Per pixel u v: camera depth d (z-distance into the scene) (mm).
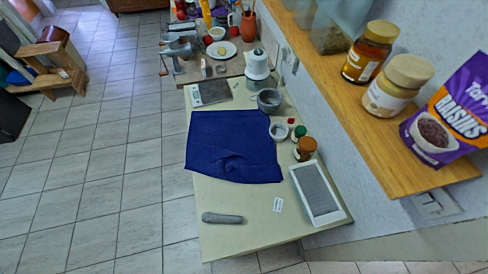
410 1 387
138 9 3272
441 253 415
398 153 348
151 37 3013
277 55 1117
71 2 3676
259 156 857
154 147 1934
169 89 2383
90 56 2753
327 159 819
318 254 1101
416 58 334
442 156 308
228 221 693
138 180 1746
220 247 671
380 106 368
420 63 327
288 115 990
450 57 342
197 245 1465
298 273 1368
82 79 2339
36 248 1458
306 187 708
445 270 1374
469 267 1383
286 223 712
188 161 855
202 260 650
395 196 311
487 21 290
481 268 1380
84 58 2729
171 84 2432
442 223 412
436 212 410
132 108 2216
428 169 331
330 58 499
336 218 648
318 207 670
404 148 354
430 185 316
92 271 1379
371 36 364
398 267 1385
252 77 996
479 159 331
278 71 1170
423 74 312
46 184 1729
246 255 1428
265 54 938
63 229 1528
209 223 713
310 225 708
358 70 413
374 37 361
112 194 1678
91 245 1467
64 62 2111
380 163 337
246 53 1275
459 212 368
